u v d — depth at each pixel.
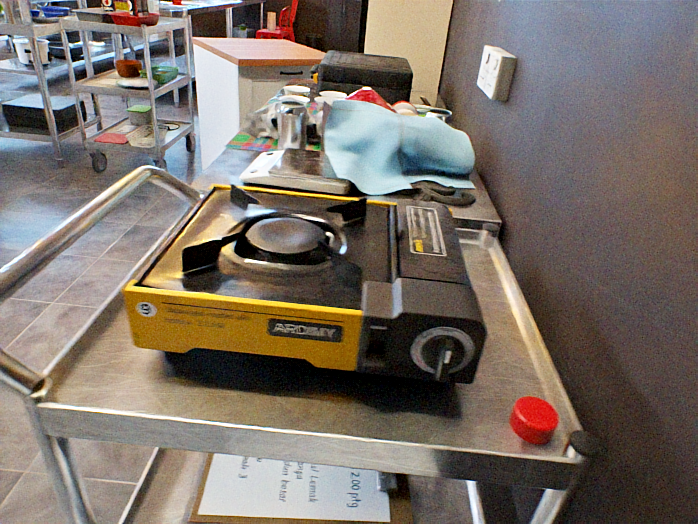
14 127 2.932
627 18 0.546
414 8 1.884
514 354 0.551
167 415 0.410
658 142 0.463
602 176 0.565
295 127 1.072
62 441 0.441
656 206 0.456
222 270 0.496
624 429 0.470
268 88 2.075
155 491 0.695
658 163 0.460
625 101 0.532
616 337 0.500
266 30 6.741
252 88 2.037
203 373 0.482
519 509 0.706
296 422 0.440
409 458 0.414
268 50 2.194
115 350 0.499
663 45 0.472
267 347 0.469
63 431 0.422
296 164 0.975
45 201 2.556
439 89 2.015
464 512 0.709
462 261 0.536
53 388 0.419
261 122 1.233
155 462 0.727
